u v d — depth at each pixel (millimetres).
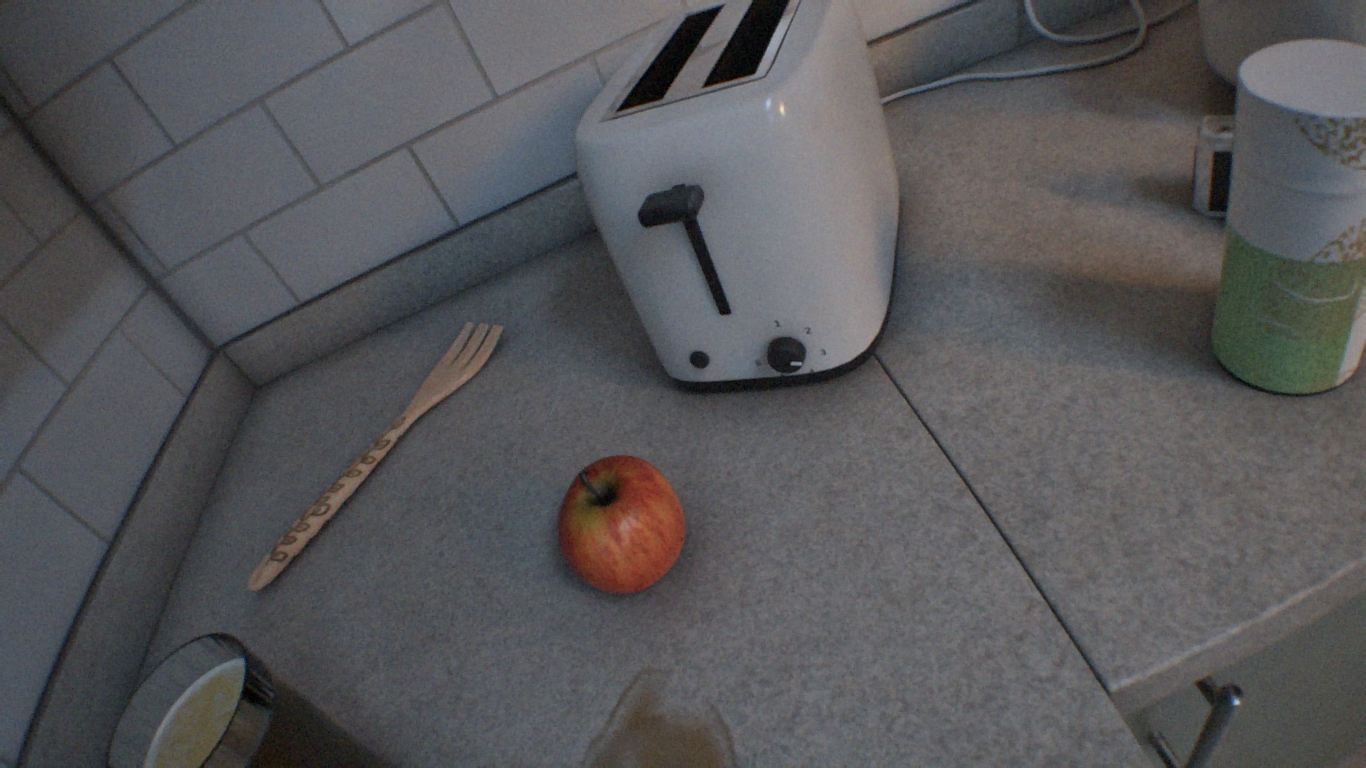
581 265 714
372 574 490
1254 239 295
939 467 382
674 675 351
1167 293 407
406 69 640
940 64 715
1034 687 284
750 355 452
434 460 562
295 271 736
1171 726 437
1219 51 489
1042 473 355
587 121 423
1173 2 672
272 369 787
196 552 598
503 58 651
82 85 584
